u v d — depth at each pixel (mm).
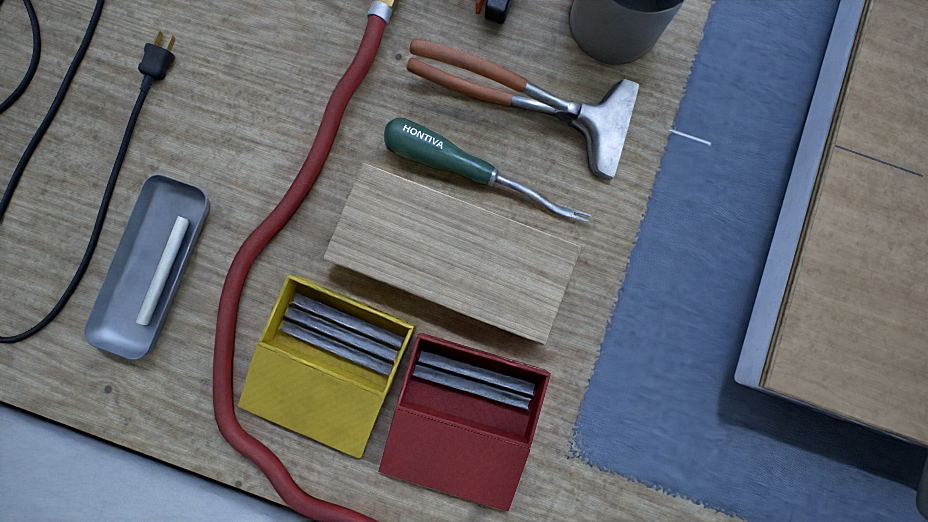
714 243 489
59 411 479
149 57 492
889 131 434
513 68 505
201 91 504
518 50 507
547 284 449
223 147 499
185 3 512
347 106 502
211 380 481
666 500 471
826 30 506
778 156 496
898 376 410
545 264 451
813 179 442
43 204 495
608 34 459
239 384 480
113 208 495
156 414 478
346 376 455
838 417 455
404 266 451
